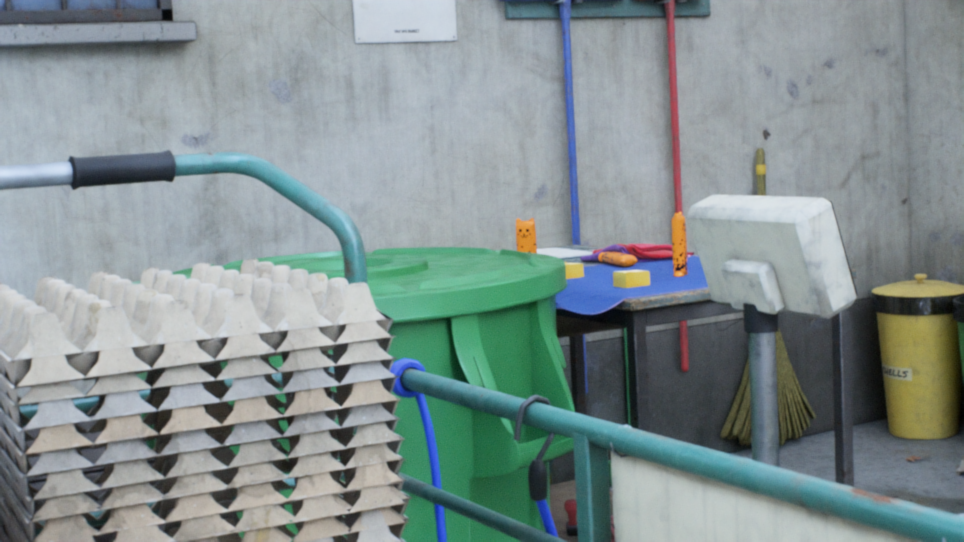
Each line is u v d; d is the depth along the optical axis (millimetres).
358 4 3626
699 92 4218
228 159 1573
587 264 2813
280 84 3540
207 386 1362
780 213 1832
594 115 4030
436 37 3747
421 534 1933
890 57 4614
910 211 4706
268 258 2427
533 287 1989
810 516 954
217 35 3448
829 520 938
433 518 1937
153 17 3317
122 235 3360
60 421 1014
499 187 3885
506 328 1970
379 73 3677
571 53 3977
